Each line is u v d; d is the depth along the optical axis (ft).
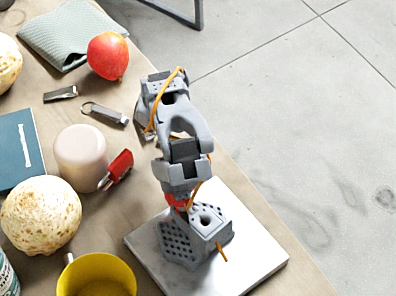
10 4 4.308
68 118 3.769
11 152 3.666
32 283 3.311
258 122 6.992
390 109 6.725
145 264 3.175
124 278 3.116
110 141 3.634
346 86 6.988
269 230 3.184
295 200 6.453
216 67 7.472
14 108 3.885
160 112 2.707
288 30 7.542
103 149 3.322
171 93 2.798
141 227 3.274
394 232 6.044
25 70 4.016
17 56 3.796
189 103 2.710
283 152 6.749
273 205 6.479
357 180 6.407
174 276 3.112
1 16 4.301
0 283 3.046
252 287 3.036
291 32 7.517
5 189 3.556
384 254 5.962
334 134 6.724
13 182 3.566
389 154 6.466
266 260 3.050
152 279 3.191
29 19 4.233
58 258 3.350
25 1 4.328
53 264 3.339
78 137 3.362
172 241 3.157
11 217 3.191
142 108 3.113
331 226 6.231
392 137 6.554
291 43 7.435
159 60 7.686
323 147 6.677
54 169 3.618
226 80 7.352
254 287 3.059
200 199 3.282
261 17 7.721
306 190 6.480
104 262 3.106
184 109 2.686
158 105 2.745
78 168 3.310
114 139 3.635
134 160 3.543
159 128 2.635
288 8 7.714
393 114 6.687
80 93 3.841
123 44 3.705
